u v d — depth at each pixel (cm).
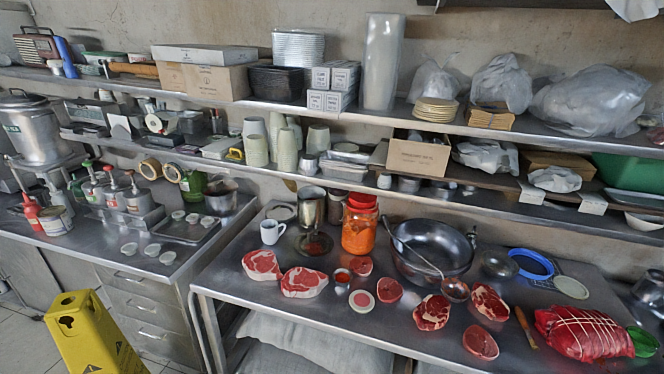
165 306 134.3
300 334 134.3
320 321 102.6
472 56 112.9
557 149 119.4
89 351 102.7
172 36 144.8
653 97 103.6
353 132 140.8
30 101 136.5
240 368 150.8
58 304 96.1
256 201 177.5
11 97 135.8
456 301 98.3
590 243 133.1
